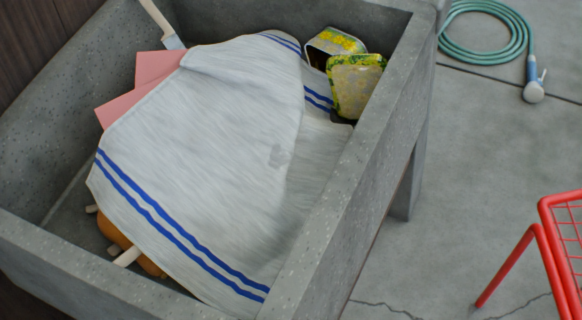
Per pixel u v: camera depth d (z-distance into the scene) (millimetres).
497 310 1312
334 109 911
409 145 854
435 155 1593
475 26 1897
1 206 739
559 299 847
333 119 899
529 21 1898
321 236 587
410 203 1416
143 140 764
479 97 1706
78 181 868
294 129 761
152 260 729
